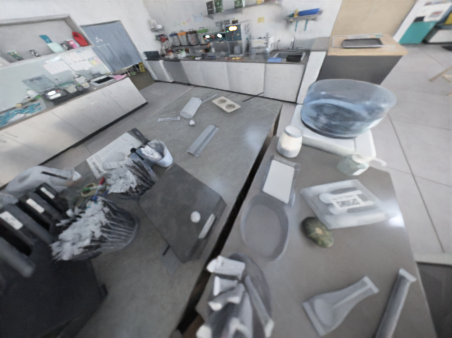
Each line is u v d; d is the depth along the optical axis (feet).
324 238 1.309
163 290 1.293
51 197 1.910
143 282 1.355
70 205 2.044
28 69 6.972
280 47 7.142
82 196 2.228
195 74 9.569
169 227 1.319
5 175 5.398
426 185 3.377
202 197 1.489
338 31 11.242
